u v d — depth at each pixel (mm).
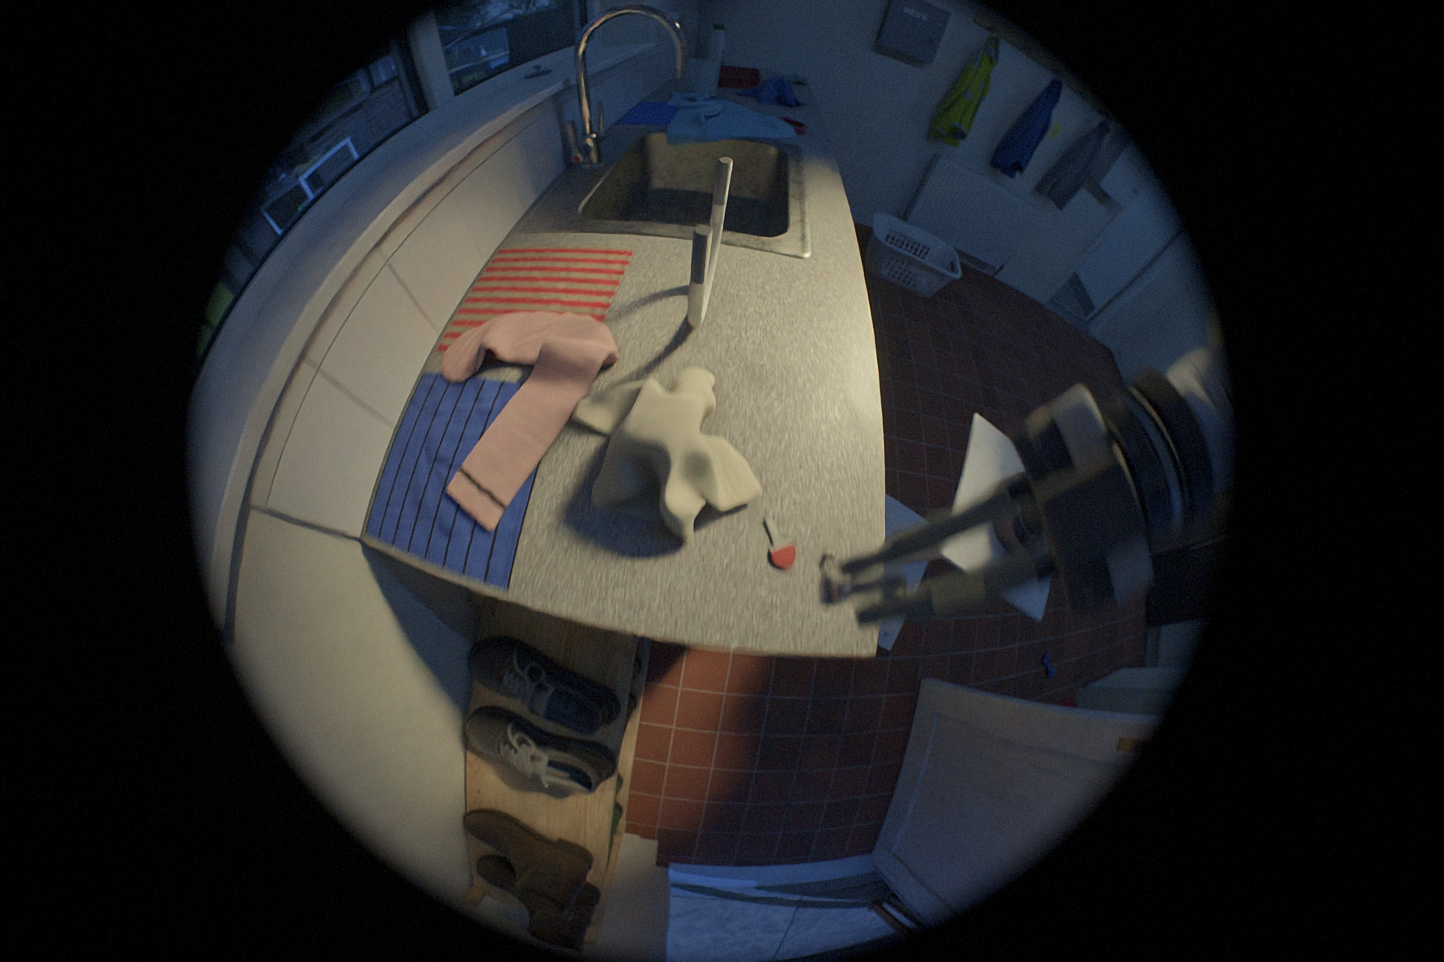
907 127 1315
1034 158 1106
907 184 1673
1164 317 1332
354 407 277
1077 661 1061
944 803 631
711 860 760
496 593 303
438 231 336
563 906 245
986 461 604
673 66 934
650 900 468
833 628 317
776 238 516
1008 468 603
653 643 1090
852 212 1984
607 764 473
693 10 816
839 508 363
